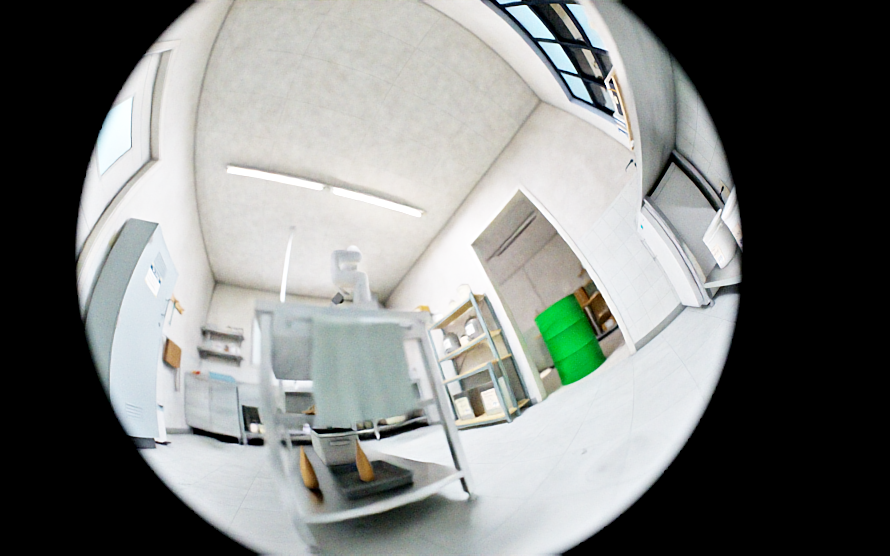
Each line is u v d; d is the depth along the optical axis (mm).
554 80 1102
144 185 559
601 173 1260
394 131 1927
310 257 2991
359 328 604
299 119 1537
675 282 541
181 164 1046
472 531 169
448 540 149
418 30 1094
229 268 2621
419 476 477
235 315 2646
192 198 1496
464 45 1252
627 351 993
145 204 632
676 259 446
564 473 268
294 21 726
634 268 978
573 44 506
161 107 387
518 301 4963
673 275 546
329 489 374
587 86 843
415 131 1976
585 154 1391
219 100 992
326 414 386
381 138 1956
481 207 2609
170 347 965
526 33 741
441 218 3071
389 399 494
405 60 1342
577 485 168
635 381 482
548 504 160
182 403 911
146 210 663
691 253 325
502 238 3853
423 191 2626
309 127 1638
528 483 326
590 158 1347
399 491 366
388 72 1414
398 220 2903
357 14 858
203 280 2166
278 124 1490
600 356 1329
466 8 730
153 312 597
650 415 180
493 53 1321
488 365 1631
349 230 2811
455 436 550
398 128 1910
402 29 1069
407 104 1719
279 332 521
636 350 810
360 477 483
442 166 2394
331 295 3891
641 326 830
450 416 605
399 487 399
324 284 3576
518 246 4244
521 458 556
